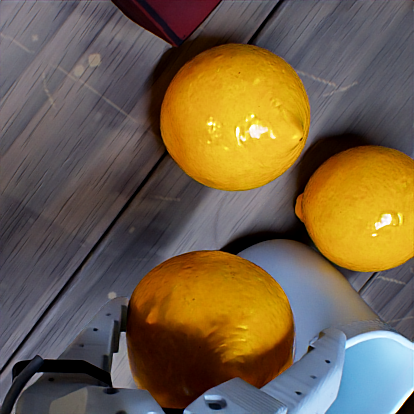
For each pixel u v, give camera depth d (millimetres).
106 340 270
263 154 335
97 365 259
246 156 335
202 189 417
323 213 396
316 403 252
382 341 405
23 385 239
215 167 341
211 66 337
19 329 418
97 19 359
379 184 384
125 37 367
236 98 329
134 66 375
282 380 255
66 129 377
